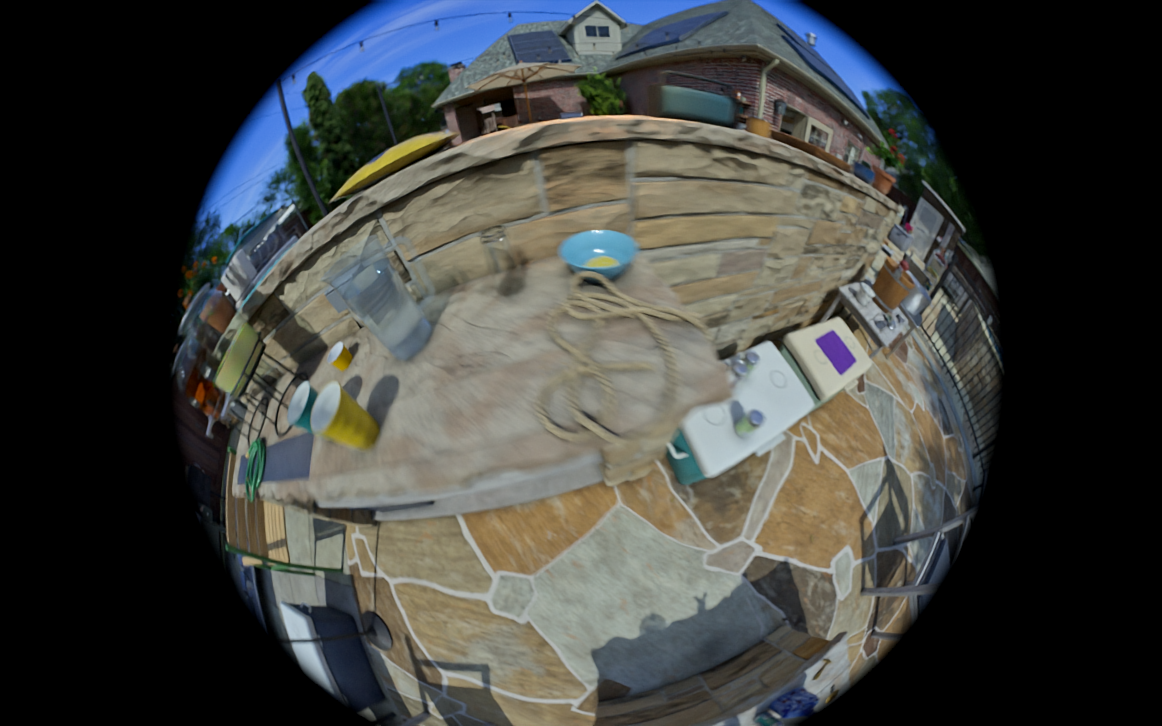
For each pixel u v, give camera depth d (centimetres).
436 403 38.8
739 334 122.7
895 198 335.9
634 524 98.5
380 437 35.4
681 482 103.2
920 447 71.7
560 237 56.6
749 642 51.4
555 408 36.9
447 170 34.8
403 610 68.0
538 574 87.6
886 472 77.2
